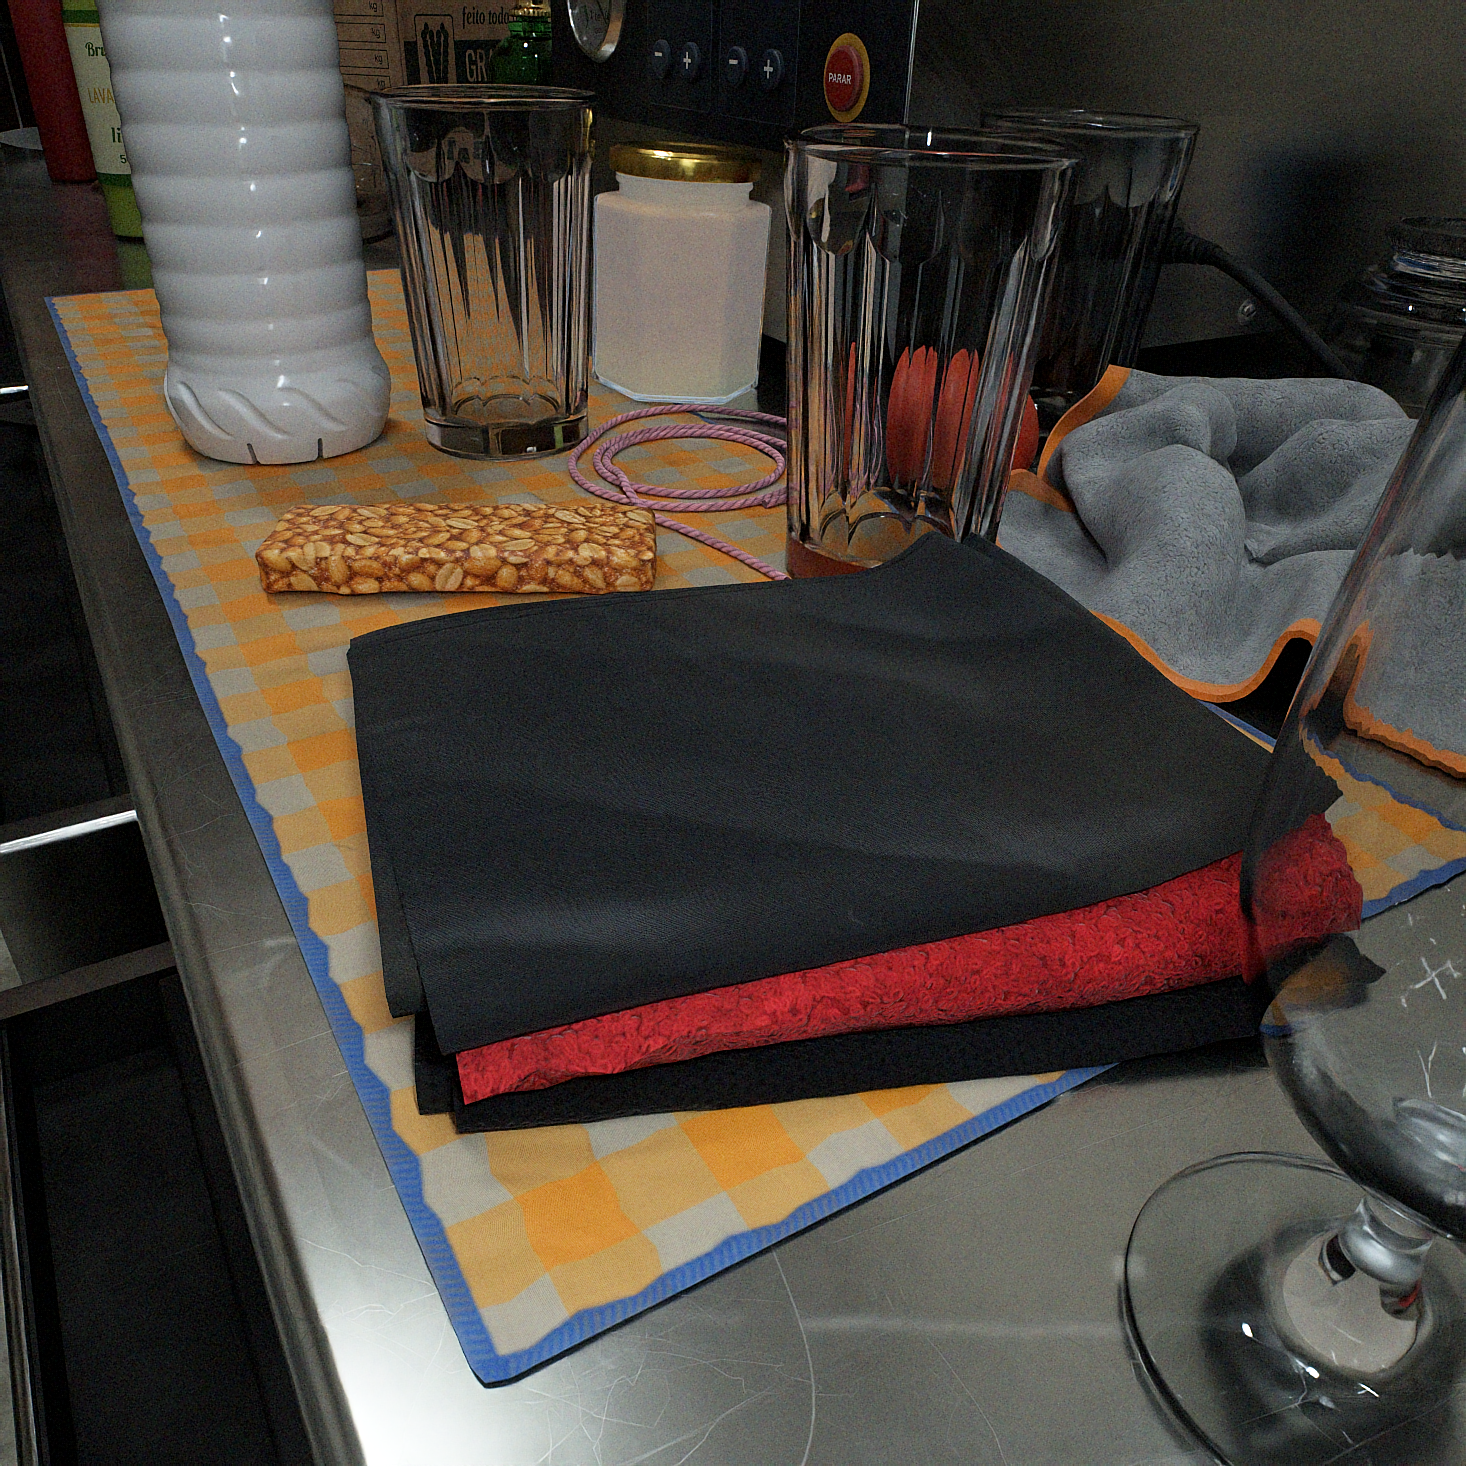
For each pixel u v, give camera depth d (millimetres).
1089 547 398
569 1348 159
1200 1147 192
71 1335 241
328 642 328
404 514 369
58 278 730
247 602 347
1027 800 231
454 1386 155
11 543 581
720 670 272
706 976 186
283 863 245
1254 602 352
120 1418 227
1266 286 456
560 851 213
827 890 200
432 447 469
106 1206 267
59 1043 293
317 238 413
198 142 382
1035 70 464
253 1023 208
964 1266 172
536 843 215
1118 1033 205
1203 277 569
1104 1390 157
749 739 247
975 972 197
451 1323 162
